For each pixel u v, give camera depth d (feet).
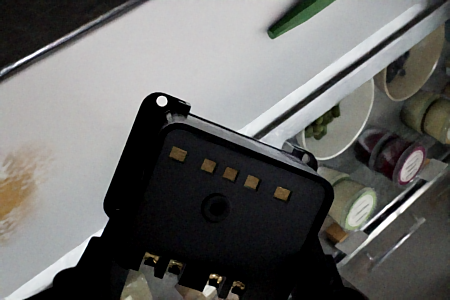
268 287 0.580
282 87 1.638
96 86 1.198
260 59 1.511
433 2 2.053
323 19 1.611
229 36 1.391
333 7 1.615
